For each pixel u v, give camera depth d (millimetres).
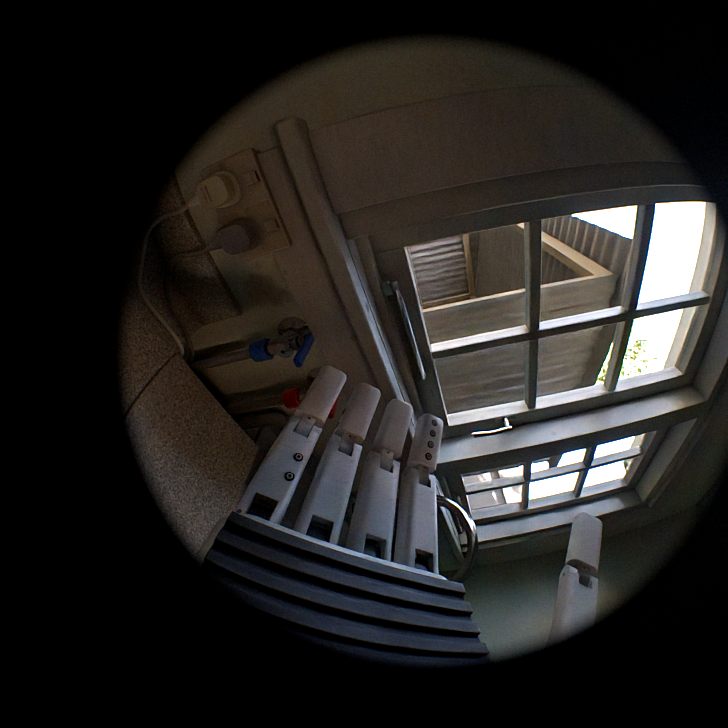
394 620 57
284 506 85
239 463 398
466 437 692
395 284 425
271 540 63
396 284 425
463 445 675
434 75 250
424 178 296
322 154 273
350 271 337
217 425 373
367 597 62
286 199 297
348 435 126
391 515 104
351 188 296
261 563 56
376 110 266
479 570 1190
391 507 107
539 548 1128
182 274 331
